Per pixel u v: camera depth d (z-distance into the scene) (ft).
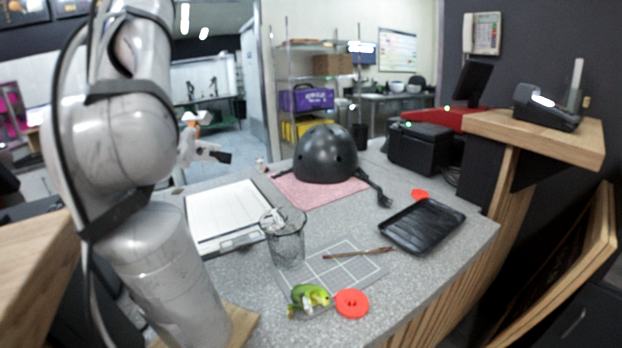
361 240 1.572
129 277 0.545
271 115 9.022
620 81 1.723
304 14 8.179
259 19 7.405
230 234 1.632
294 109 7.824
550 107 1.362
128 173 0.475
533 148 1.286
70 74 4.784
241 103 20.987
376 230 1.662
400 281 1.224
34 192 3.921
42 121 0.351
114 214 0.479
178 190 2.277
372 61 10.290
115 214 0.481
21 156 3.945
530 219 3.178
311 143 2.297
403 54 11.447
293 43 7.295
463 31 3.168
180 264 0.645
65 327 0.413
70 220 0.540
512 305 3.075
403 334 1.644
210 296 0.791
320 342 0.922
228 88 18.860
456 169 2.424
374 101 8.973
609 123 1.944
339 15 8.927
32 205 1.302
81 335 0.460
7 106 3.705
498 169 1.608
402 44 11.183
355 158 2.449
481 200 1.796
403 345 1.703
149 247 0.553
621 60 1.651
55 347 0.365
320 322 1.020
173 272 0.621
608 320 1.300
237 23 19.549
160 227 0.608
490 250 2.226
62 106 0.378
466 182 1.894
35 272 0.337
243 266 1.367
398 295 1.138
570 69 2.197
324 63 8.264
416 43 11.682
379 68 10.941
